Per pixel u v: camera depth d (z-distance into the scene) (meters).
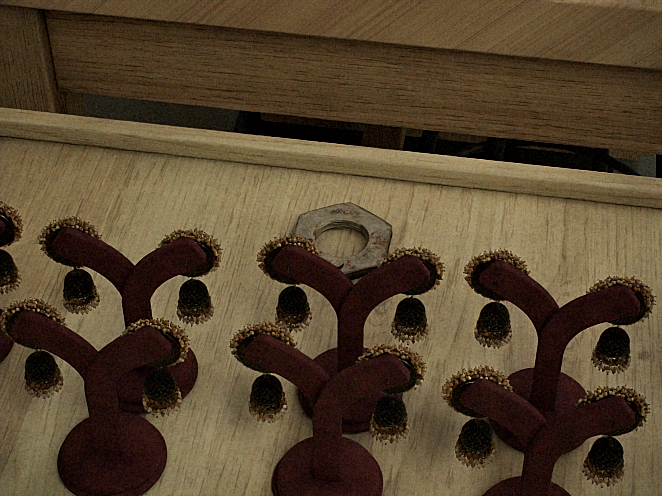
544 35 0.874
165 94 0.997
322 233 0.821
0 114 0.873
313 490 0.688
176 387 0.671
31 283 0.795
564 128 0.959
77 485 0.694
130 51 0.976
